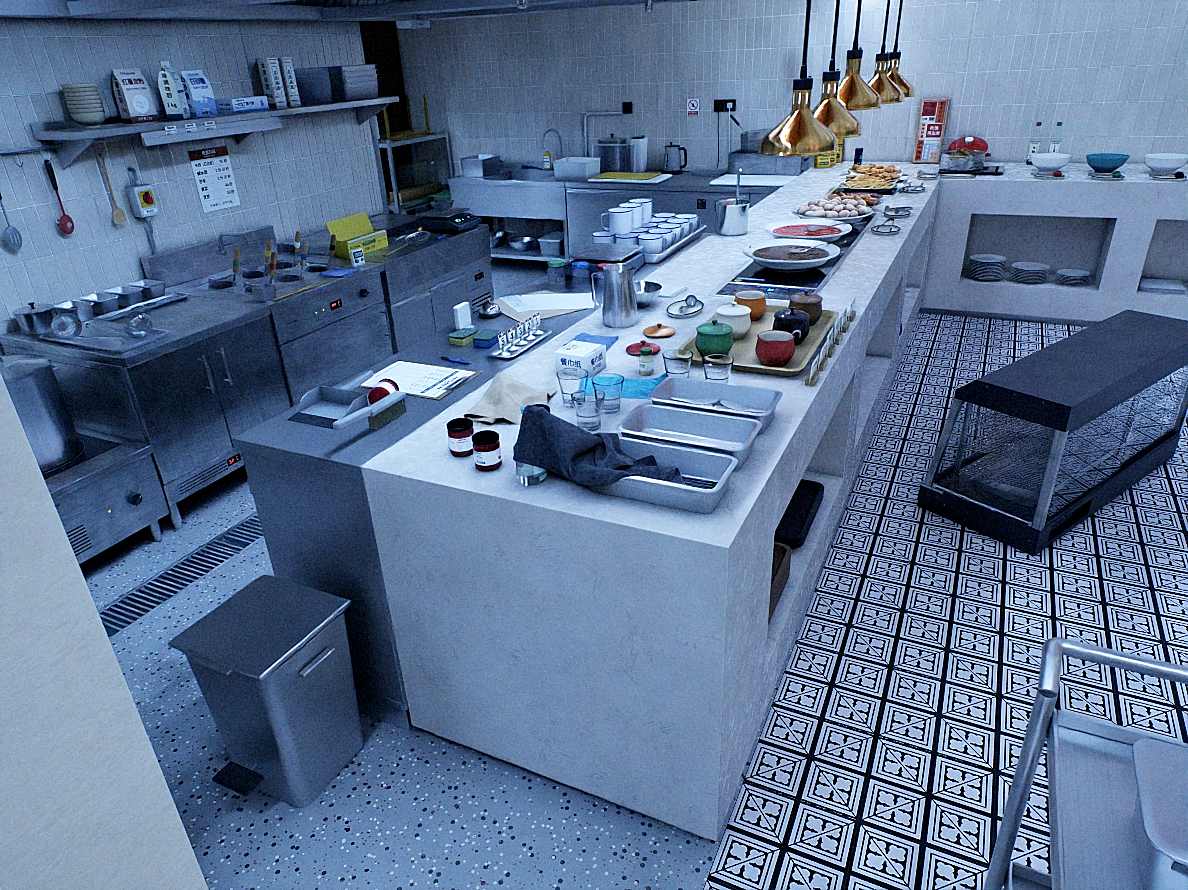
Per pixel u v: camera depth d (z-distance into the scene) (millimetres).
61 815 385
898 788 2100
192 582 3107
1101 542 3044
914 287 5324
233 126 3889
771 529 1921
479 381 2393
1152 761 964
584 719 1960
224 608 2097
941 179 5181
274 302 3620
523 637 1931
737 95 6264
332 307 3958
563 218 6593
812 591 2855
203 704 2495
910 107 5780
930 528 3181
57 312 3499
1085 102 5328
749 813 2052
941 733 2257
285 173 4574
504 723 2112
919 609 2741
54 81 3411
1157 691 2364
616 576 1711
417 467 1912
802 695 2409
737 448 1781
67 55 3441
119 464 3063
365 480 1943
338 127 4878
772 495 1862
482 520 1821
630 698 1854
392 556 2023
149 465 3210
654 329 2688
